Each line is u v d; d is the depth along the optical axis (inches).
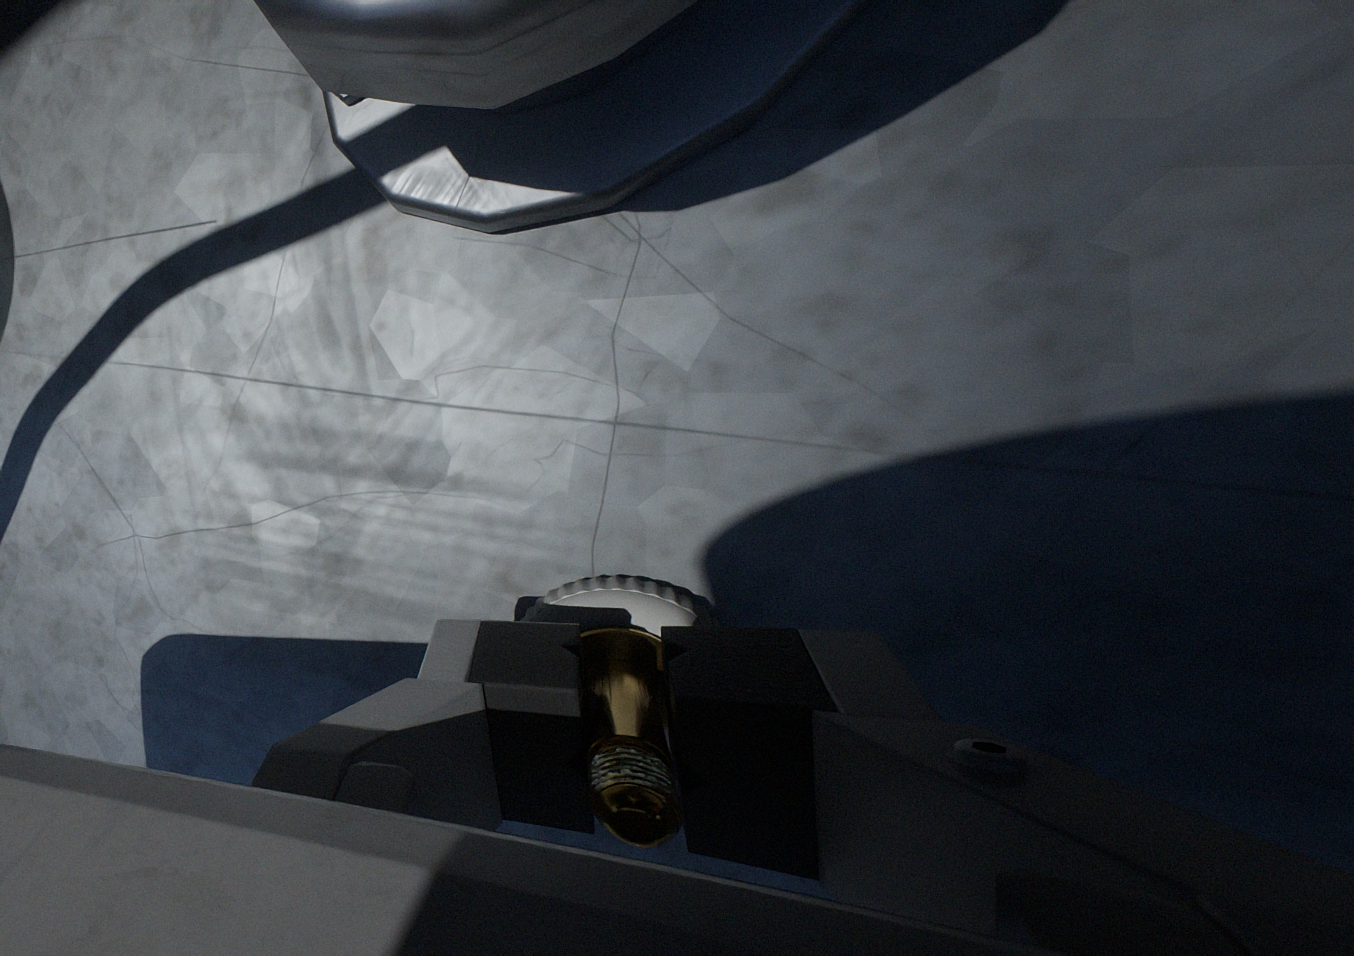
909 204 3.27
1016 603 3.26
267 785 2.66
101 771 2.55
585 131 3.57
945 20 3.19
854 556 3.48
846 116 3.34
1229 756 3.09
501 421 4.18
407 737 2.82
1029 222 3.13
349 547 4.77
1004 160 3.14
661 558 3.86
